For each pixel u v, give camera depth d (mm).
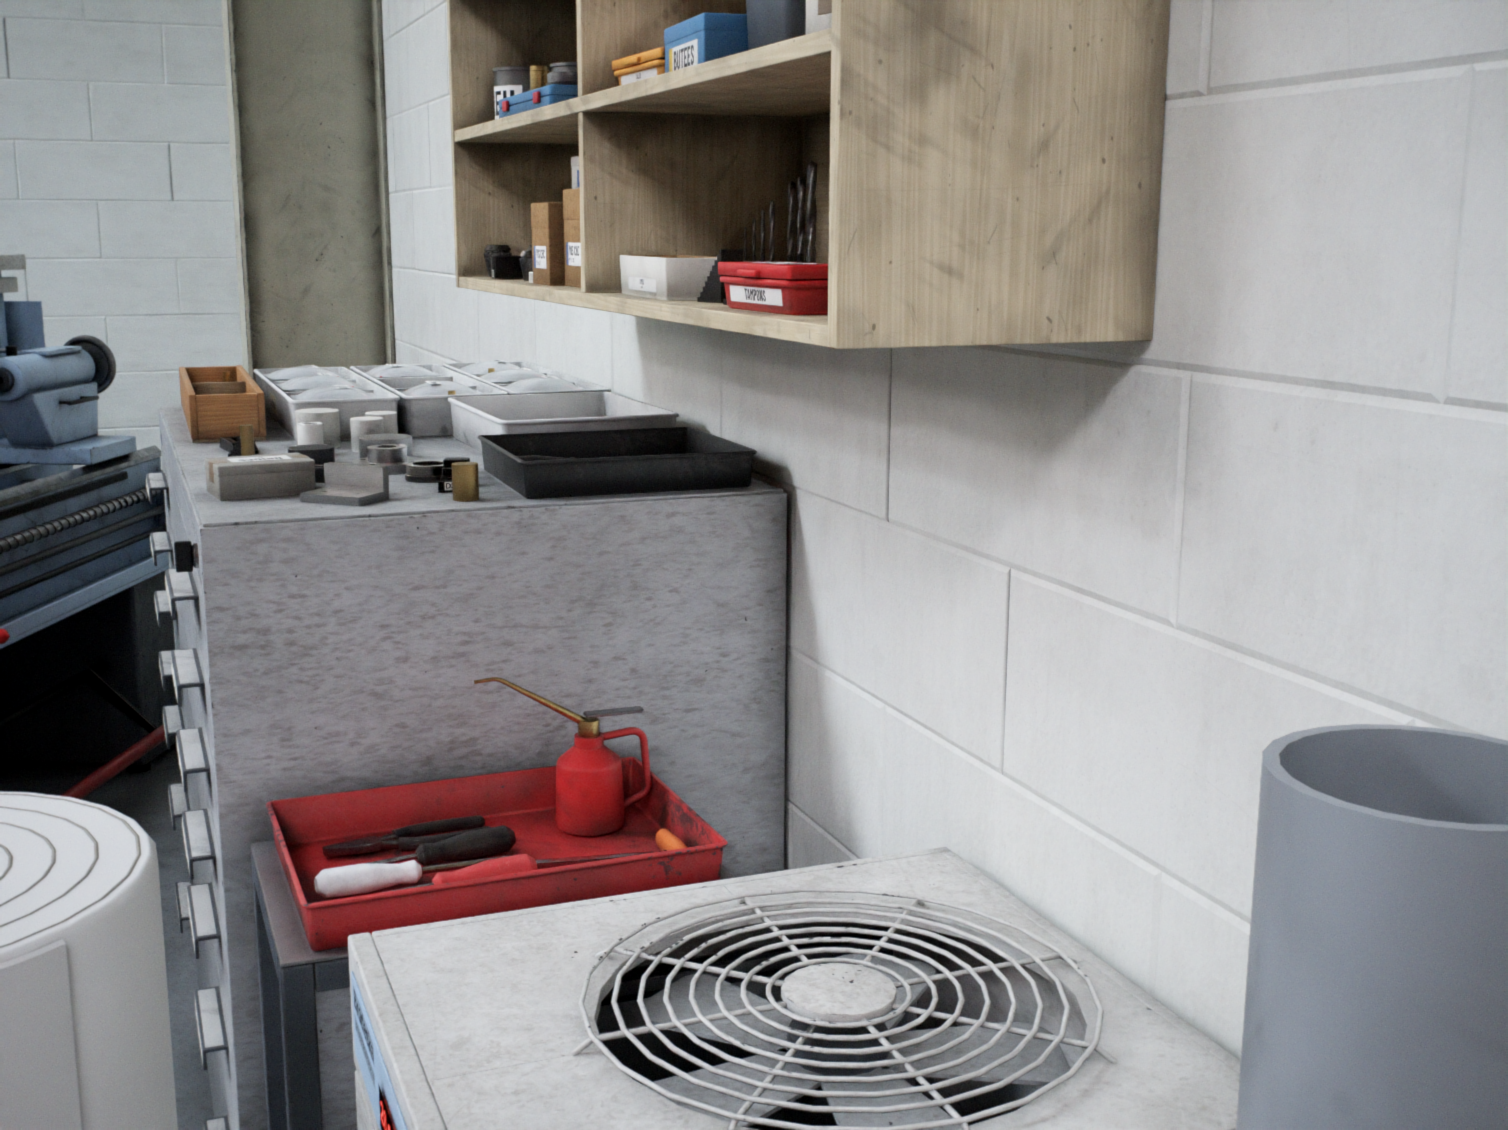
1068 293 1224
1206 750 1234
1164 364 1250
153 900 924
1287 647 1139
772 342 1979
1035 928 1410
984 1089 1120
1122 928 1357
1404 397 1022
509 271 2239
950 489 1582
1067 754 1418
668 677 1929
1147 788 1309
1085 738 1389
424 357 4156
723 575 1930
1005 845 1531
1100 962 1345
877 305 1169
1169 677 1271
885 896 1477
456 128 2340
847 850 1882
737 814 1997
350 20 4442
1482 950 712
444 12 3631
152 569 4494
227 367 2832
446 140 3711
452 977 1315
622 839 1773
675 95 1521
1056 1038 1190
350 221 4542
